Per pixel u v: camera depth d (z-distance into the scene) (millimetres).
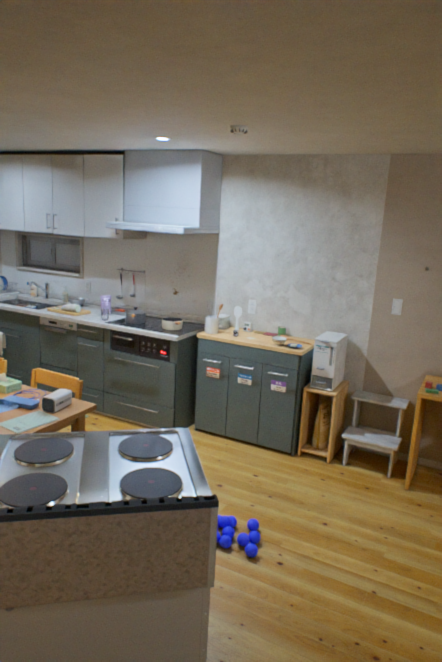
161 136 3460
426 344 3855
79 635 1755
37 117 2974
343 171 3909
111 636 1781
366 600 2565
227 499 3395
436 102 2099
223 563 2776
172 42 1519
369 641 2319
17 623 1698
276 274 4303
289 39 1441
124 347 4385
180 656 1857
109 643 1786
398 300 3885
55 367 4804
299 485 3621
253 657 2202
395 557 2904
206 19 1325
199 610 1829
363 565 2822
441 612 2516
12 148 4778
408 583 2702
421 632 2386
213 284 4589
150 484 1843
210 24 1358
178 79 1939
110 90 2184
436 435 3939
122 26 1409
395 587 2667
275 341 3948
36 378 3356
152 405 4357
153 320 4633
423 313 3826
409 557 2911
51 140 4010
